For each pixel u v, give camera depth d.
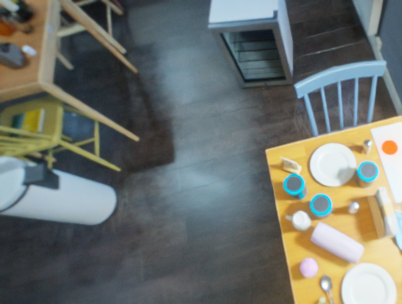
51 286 1.700
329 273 0.908
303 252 0.936
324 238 0.867
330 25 2.205
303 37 2.187
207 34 2.274
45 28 1.389
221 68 2.148
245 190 1.806
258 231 1.712
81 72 2.245
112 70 2.227
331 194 0.994
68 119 2.102
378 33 1.908
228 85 2.090
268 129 1.940
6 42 1.376
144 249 1.730
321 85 1.094
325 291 0.891
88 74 2.233
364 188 0.992
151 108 2.076
